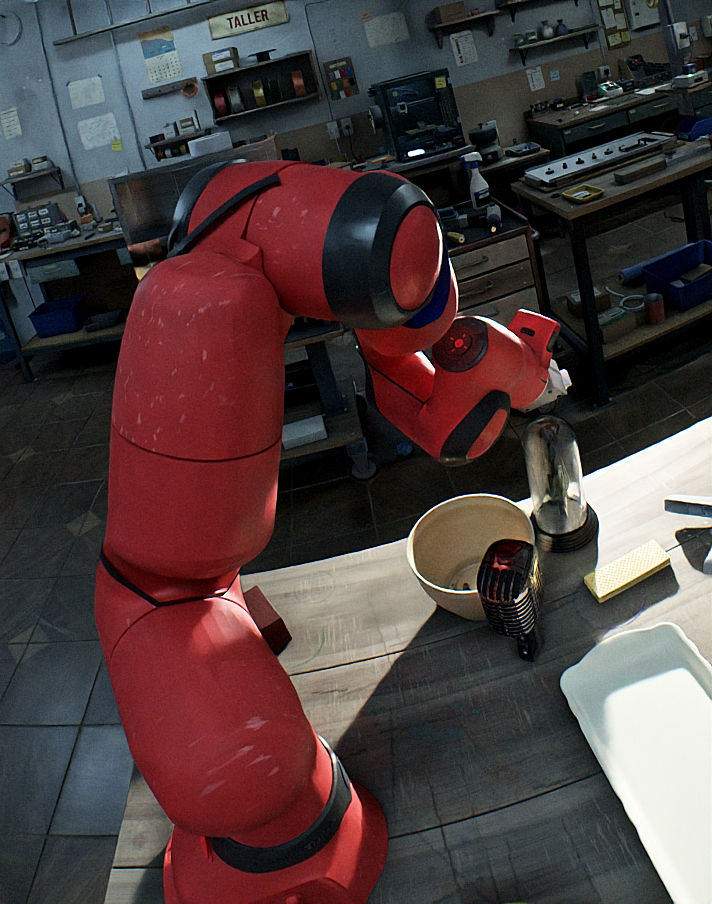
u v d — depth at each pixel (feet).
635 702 1.180
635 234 10.670
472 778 1.089
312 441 5.808
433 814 0.994
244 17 12.565
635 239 10.437
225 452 0.889
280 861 0.736
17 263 9.968
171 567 0.822
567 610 1.654
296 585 2.106
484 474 5.436
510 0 12.517
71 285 12.178
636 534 1.914
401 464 5.973
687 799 0.824
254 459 0.925
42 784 2.320
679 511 1.911
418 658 1.606
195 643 0.817
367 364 2.113
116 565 0.919
